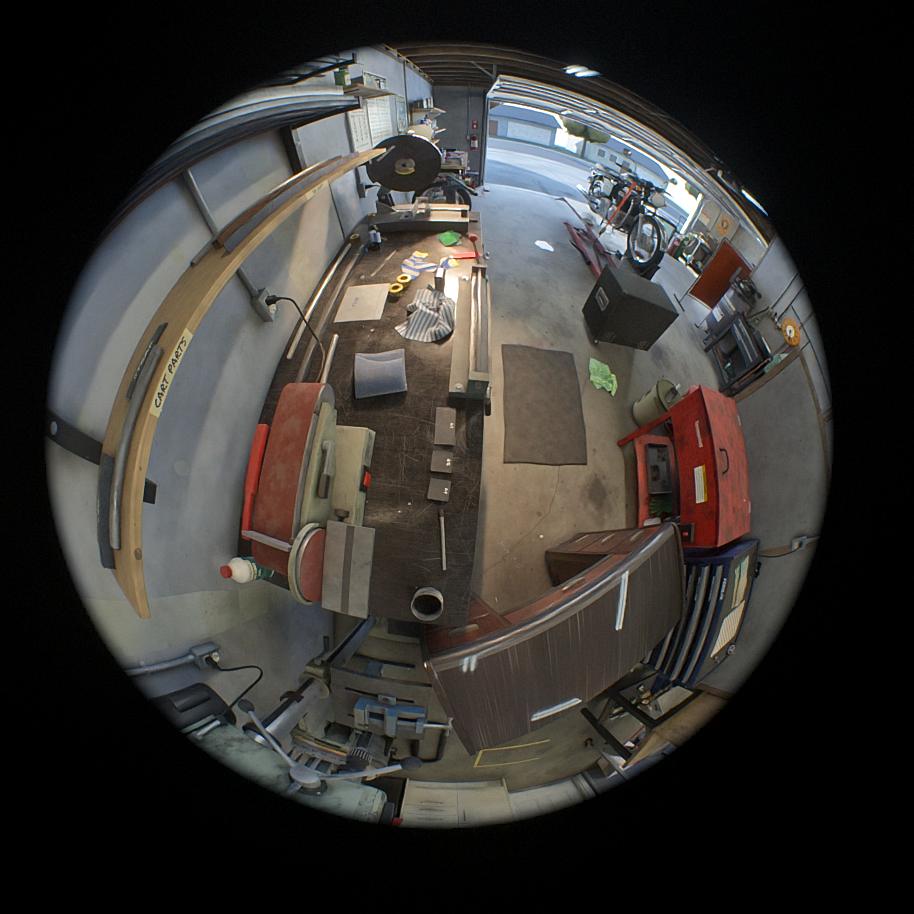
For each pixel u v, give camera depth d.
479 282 0.738
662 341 1.919
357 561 0.434
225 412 0.544
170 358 0.161
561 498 1.473
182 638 0.222
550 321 1.927
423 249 0.952
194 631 0.279
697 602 0.495
